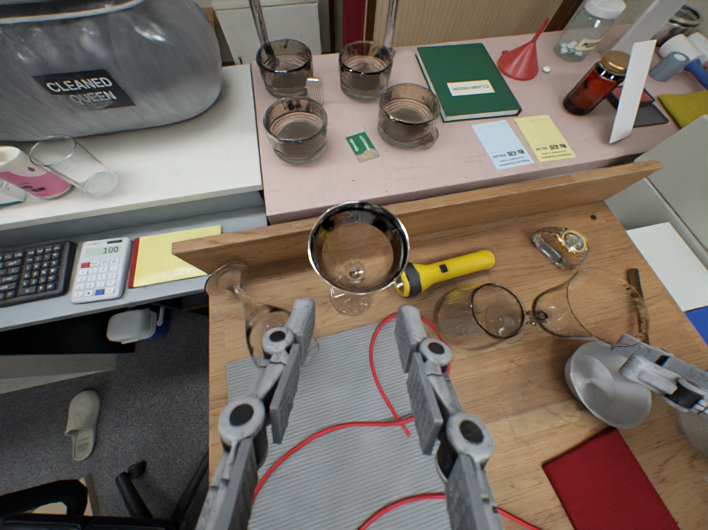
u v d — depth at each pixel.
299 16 1.383
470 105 0.626
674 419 0.356
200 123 0.604
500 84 0.661
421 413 0.106
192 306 0.866
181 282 0.553
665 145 0.515
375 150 0.587
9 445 1.034
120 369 1.153
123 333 1.038
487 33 1.113
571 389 0.358
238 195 0.582
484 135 0.614
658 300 0.423
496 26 1.094
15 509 0.569
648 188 0.553
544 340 0.393
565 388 0.367
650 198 0.553
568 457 0.330
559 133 0.624
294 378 0.113
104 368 1.102
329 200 0.529
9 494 0.579
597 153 0.604
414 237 0.456
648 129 0.641
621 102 0.564
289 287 0.414
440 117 0.636
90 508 0.946
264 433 0.092
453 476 0.084
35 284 0.524
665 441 0.345
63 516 0.619
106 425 1.069
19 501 0.579
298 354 0.118
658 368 0.234
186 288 0.548
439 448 0.097
